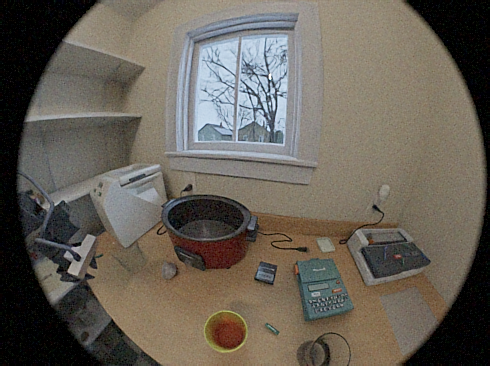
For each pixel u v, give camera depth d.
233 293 0.290
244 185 0.552
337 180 0.455
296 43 0.322
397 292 0.173
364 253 0.316
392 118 0.301
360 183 0.432
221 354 0.124
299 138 0.428
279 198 0.537
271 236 0.546
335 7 0.176
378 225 0.445
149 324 0.142
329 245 0.467
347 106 0.351
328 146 0.422
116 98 0.496
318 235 0.536
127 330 0.100
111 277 0.206
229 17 0.283
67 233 0.082
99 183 0.303
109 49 0.270
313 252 0.444
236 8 0.255
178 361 0.086
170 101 0.474
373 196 0.425
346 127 0.380
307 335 0.162
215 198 0.521
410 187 0.353
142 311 0.165
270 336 0.172
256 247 0.481
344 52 0.268
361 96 0.319
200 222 0.532
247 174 0.516
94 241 0.122
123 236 0.329
